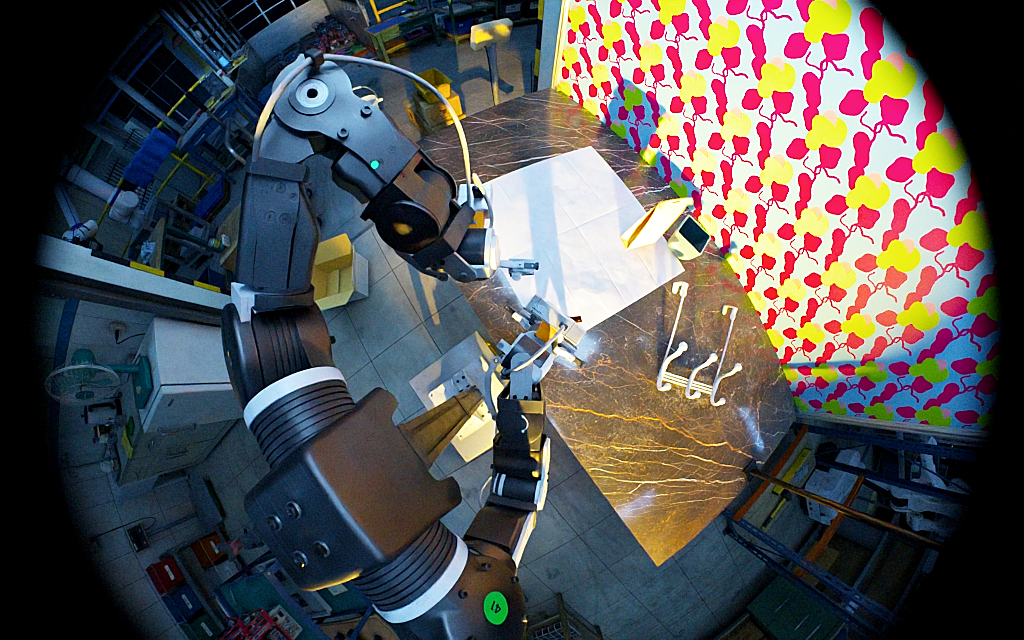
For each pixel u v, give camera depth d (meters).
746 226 0.480
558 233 0.608
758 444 0.533
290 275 0.150
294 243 0.144
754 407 0.549
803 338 0.452
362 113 0.123
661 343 0.574
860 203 0.187
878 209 0.159
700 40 0.248
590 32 0.415
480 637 0.108
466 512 1.228
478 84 1.527
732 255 0.577
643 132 0.575
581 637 0.937
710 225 0.593
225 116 0.988
